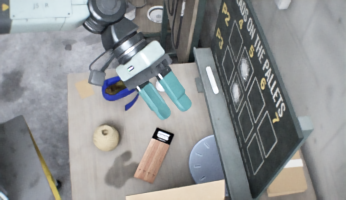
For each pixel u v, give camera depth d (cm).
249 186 97.1
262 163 87.0
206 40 232.7
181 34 154.4
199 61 118.0
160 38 223.9
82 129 119.7
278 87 74.7
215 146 120.5
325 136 108.8
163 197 81.4
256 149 90.1
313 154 117.0
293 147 71.1
